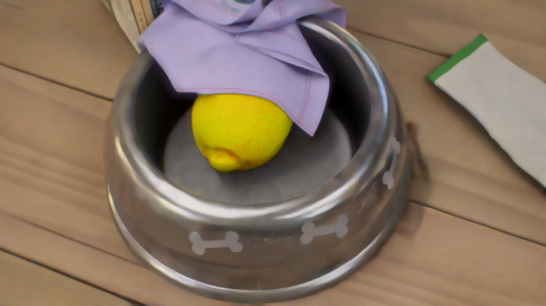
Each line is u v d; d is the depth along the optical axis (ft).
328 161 1.748
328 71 1.765
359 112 1.702
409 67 1.959
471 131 1.843
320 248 1.490
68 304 1.599
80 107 1.893
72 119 1.872
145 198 1.478
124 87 1.596
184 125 1.810
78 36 2.030
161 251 1.548
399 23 2.046
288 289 1.574
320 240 1.478
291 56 1.662
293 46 1.664
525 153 1.739
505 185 1.756
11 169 1.790
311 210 1.432
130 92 1.585
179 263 1.545
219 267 1.497
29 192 1.754
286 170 1.735
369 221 1.536
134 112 1.566
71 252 1.666
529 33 2.021
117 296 1.613
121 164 1.513
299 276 1.546
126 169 1.499
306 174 1.729
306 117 1.660
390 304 1.592
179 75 1.598
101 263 1.651
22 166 1.795
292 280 1.553
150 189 1.462
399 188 1.646
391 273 1.632
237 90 1.567
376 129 1.527
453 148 1.815
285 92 1.611
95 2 2.101
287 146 1.773
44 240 1.683
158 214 1.474
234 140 1.575
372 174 1.491
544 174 1.709
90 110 1.887
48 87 1.930
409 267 1.639
